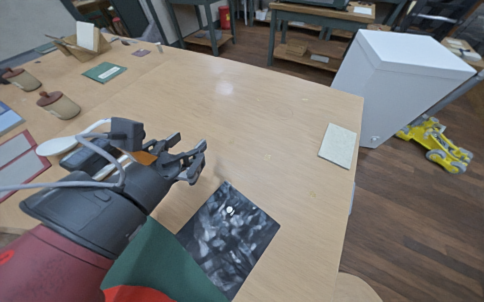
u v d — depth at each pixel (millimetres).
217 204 317
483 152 1391
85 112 503
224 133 429
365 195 1192
